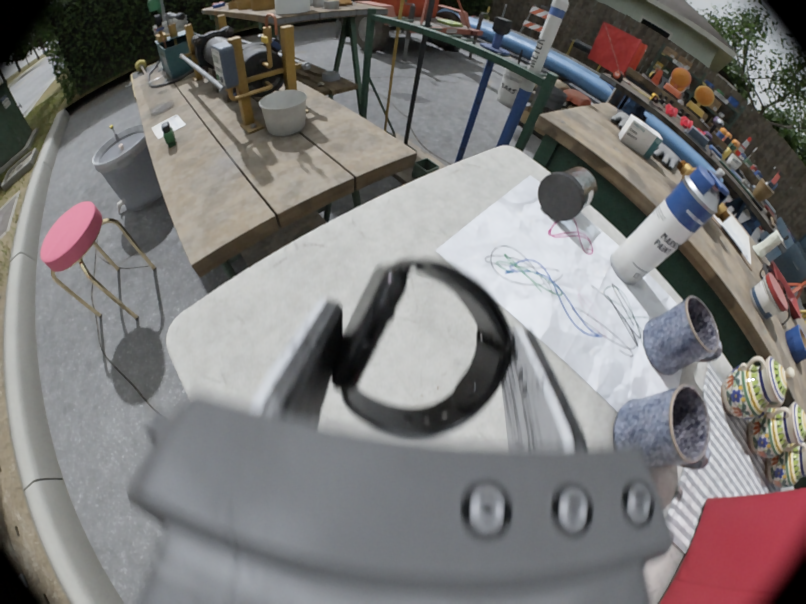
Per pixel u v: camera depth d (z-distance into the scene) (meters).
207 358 0.267
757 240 2.890
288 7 0.895
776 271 0.520
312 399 0.080
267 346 0.285
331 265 0.342
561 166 0.623
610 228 0.475
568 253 0.414
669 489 0.256
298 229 1.058
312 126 0.720
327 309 0.100
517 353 0.099
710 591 0.124
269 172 0.606
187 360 0.261
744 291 0.412
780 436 0.225
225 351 0.274
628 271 0.392
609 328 0.360
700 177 0.239
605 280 0.403
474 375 0.118
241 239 0.522
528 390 0.085
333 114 0.765
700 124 1.441
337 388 0.087
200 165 0.599
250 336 0.287
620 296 0.393
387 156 0.683
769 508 0.130
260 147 0.651
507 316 0.344
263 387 0.064
